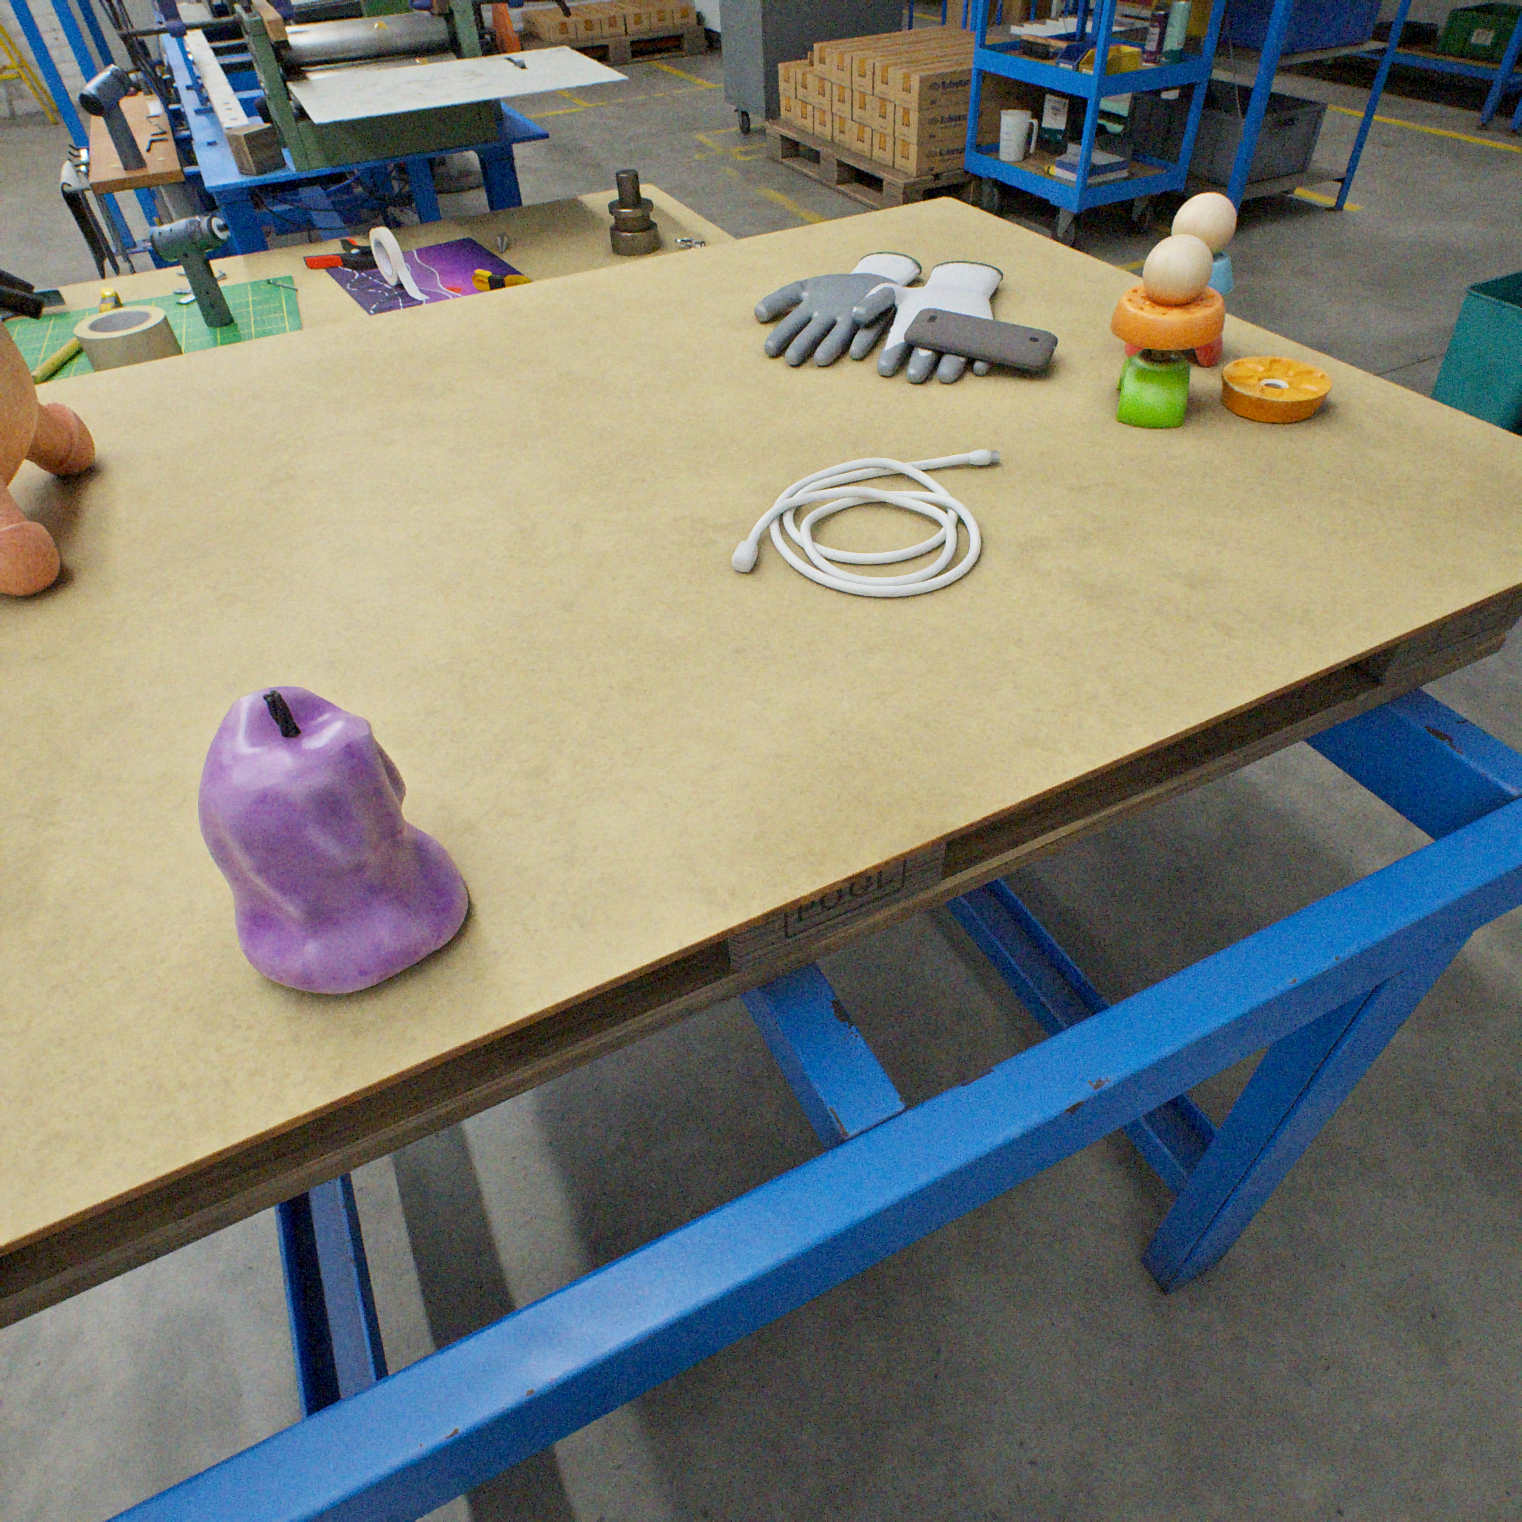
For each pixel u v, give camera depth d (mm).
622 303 994
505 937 443
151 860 485
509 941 442
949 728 529
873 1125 531
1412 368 2805
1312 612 589
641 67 6410
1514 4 4836
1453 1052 1323
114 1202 368
